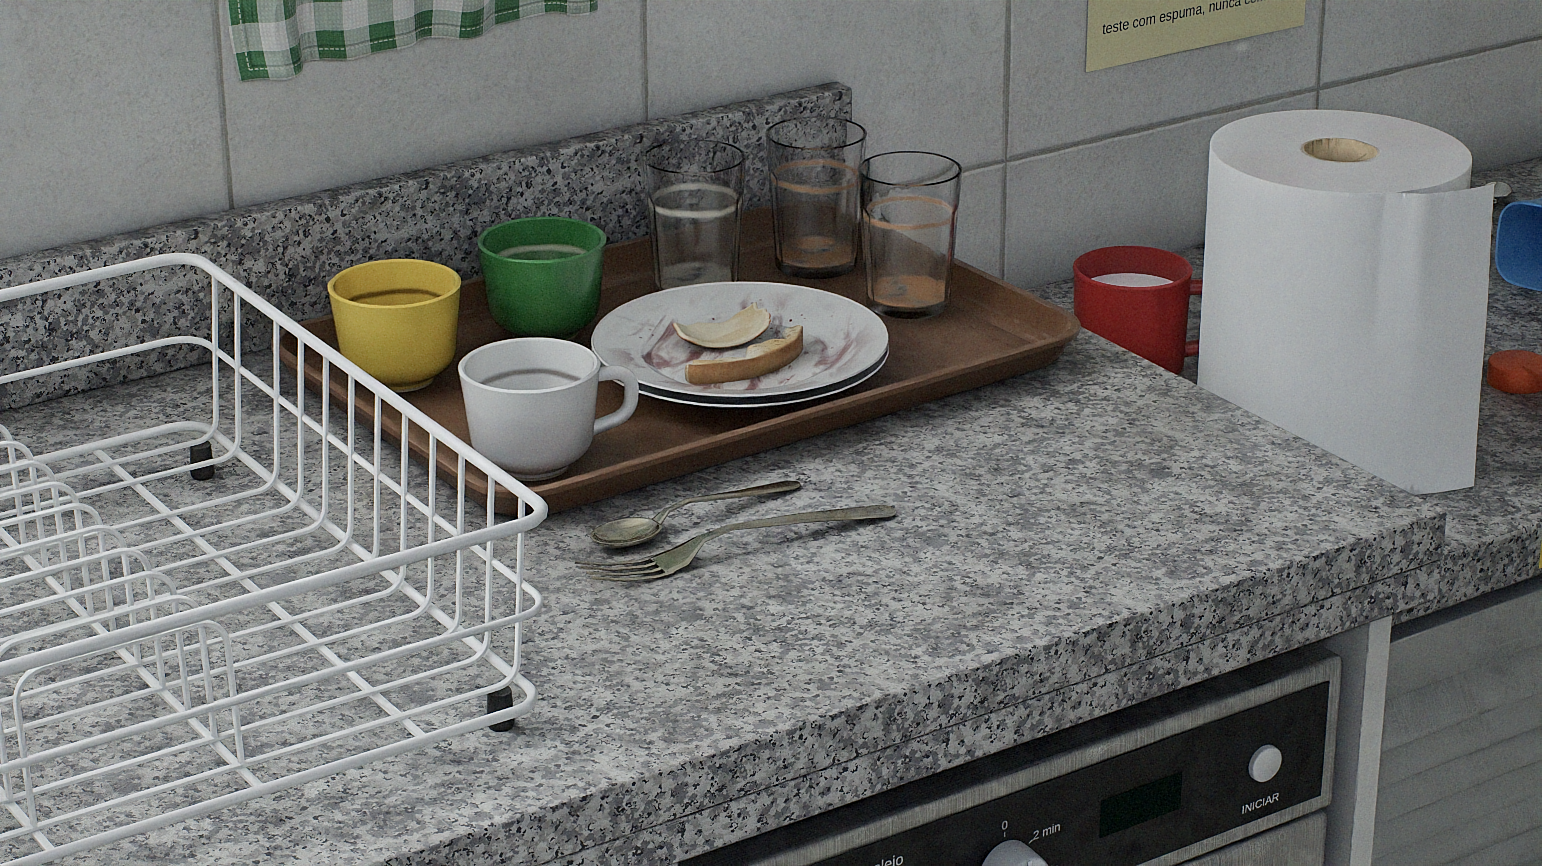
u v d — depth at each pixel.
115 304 1.961
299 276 2.025
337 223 2.027
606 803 1.541
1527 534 2.023
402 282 1.990
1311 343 2.024
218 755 1.567
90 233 1.962
